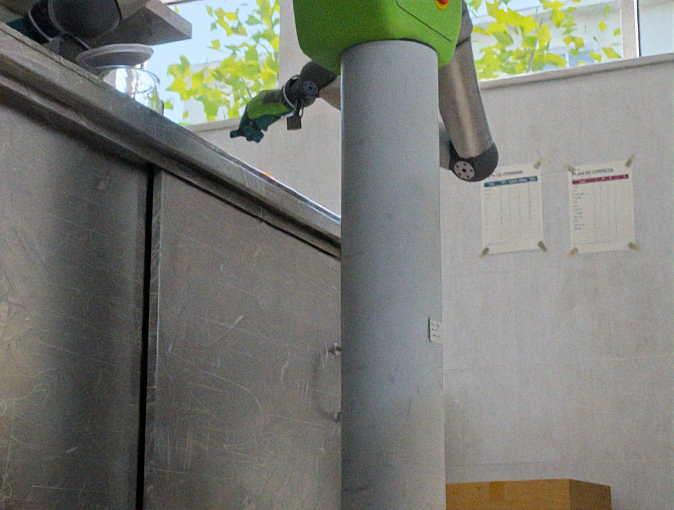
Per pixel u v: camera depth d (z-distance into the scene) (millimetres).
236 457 2154
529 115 4786
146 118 1935
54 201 1821
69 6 1943
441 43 2226
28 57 1699
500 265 4710
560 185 4686
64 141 1855
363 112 2124
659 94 4617
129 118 1895
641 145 4604
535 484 4039
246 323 2227
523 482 4059
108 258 1923
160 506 1942
